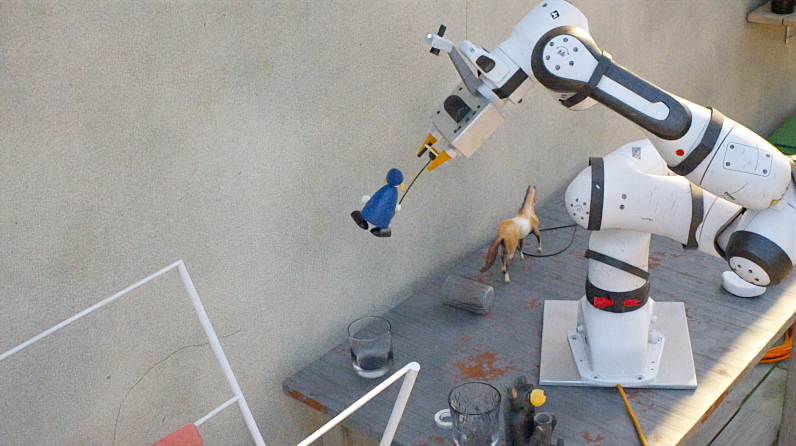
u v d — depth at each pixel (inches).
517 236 85.29
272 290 75.72
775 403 116.85
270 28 68.45
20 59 55.46
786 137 134.35
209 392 73.70
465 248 93.42
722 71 125.84
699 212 64.26
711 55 122.13
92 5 57.87
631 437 67.45
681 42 115.08
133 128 62.39
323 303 80.51
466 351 78.21
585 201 67.01
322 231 78.07
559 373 73.83
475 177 91.48
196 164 66.94
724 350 74.97
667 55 113.31
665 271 85.73
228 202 70.00
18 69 55.53
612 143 109.15
